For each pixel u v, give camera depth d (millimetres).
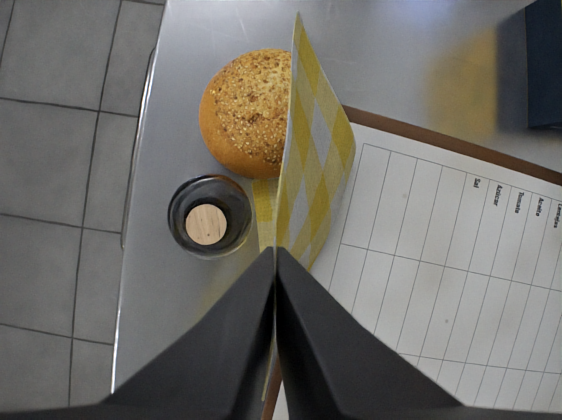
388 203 271
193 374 57
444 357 285
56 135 1050
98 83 1053
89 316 1095
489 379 291
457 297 282
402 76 271
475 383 290
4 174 1039
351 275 272
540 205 286
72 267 1080
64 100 1045
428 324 281
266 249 102
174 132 257
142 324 263
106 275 1093
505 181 281
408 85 272
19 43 1017
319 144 194
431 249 277
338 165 221
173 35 252
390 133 268
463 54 276
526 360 294
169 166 258
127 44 1054
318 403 61
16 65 1021
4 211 1046
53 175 1057
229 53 257
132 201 257
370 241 272
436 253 278
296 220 165
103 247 1087
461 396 289
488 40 277
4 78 1019
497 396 294
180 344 63
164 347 266
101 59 1049
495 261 284
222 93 229
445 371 286
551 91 258
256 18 258
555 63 252
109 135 1067
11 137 1034
